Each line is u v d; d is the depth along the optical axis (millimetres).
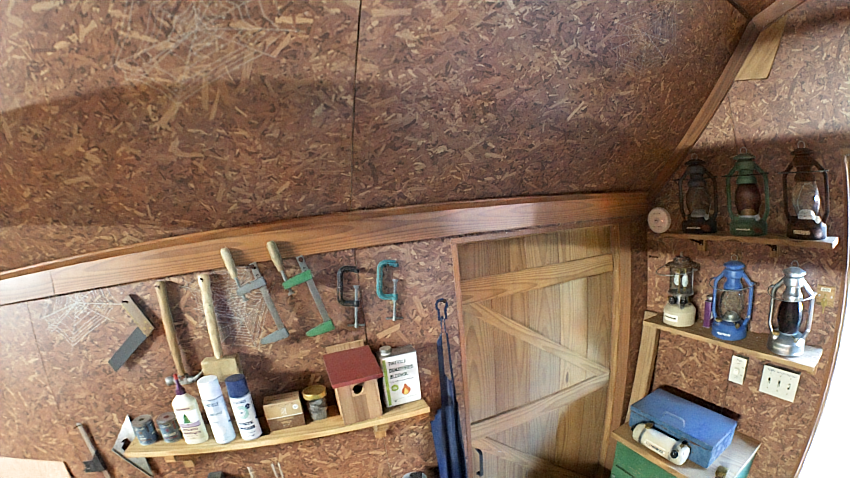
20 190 509
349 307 1059
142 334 839
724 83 898
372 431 1119
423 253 1118
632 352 1512
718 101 949
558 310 1462
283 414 919
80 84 437
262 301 974
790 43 588
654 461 1042
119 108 522
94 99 477
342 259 1039
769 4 591
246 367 971
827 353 635
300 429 922
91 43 392
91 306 788
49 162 512
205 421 936
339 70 659
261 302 973
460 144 926
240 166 765
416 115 811
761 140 826
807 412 685
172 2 418
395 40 639
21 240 602
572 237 1452
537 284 1388
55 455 728
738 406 1001
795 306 773
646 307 1530
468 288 1288
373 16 583
